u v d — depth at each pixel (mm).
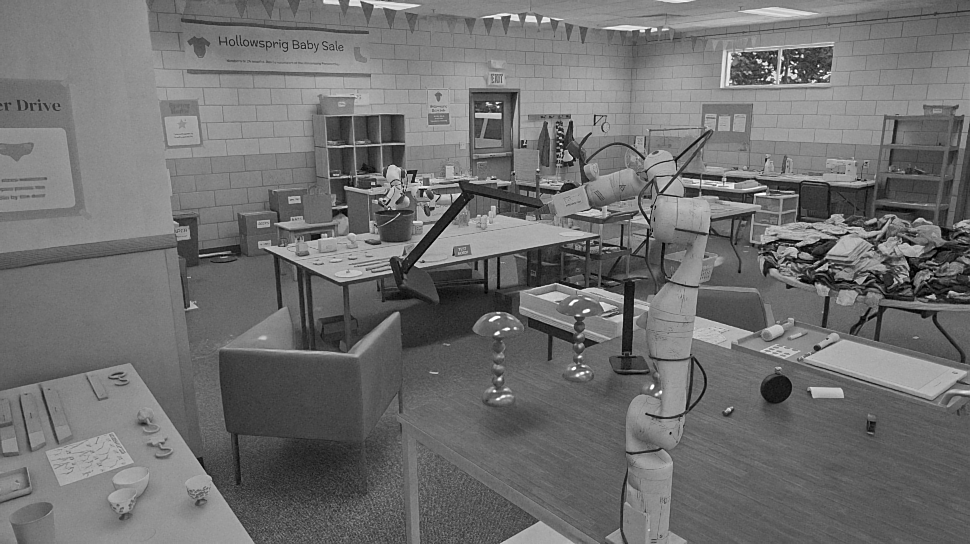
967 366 2468
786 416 2041
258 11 8092
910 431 1943
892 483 1680
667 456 1402
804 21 9797
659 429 1324
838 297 3884
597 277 6432
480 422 2017
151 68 2897
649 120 12267
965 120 8422
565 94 11472
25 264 2742
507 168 11179
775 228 4620
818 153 9935
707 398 2169
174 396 3220
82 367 2949
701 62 11237
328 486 3269
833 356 2561
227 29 7896
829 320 5684
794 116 10133
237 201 8362
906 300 3699
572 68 11459
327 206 7227
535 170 9181
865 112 9333
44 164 2722
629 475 1407
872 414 2050
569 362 2478
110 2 2759
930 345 5088
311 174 8900
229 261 7958
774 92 10321
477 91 10302
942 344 5107
